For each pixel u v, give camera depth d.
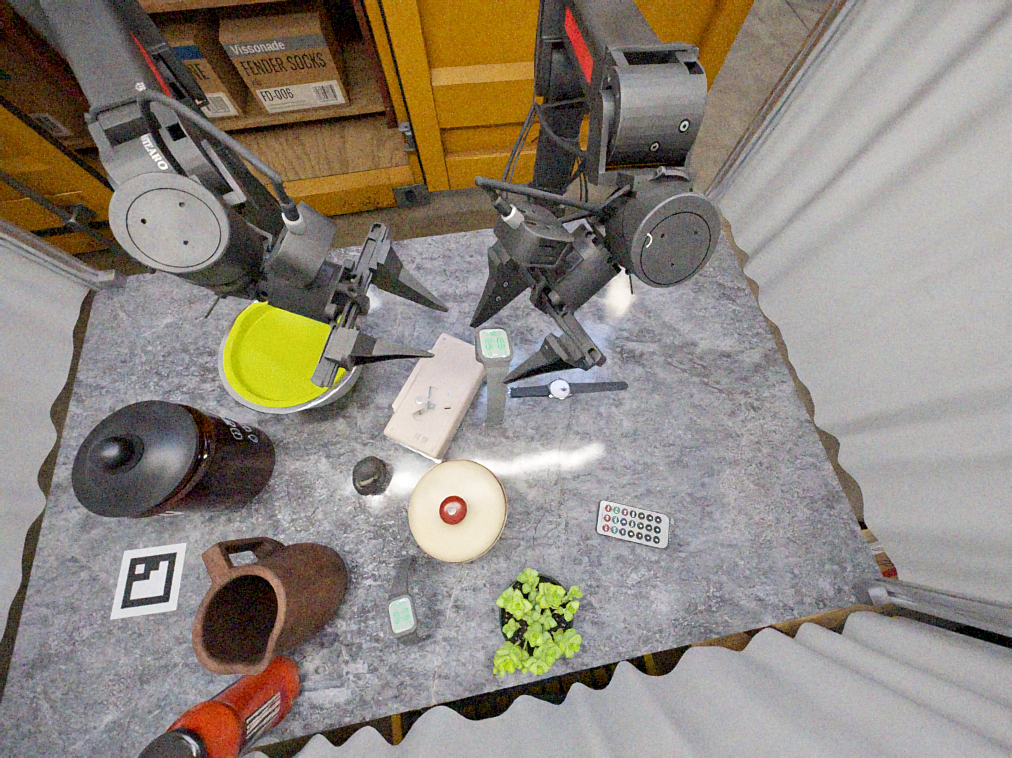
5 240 0.581
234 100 1.509
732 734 0.388
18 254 0.613
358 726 1.084
